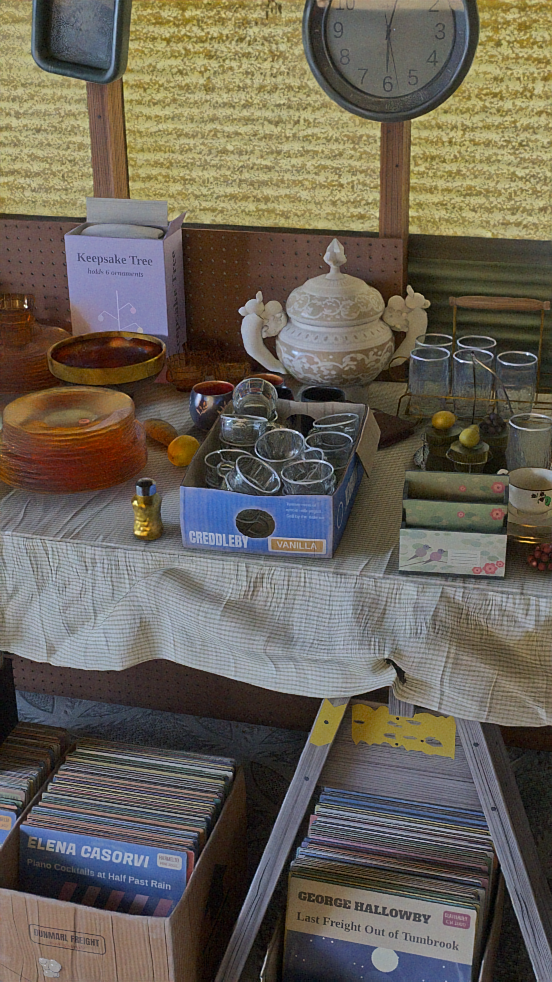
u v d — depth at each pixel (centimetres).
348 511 211.9
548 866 271.1
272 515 199.8
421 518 197.7
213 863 236.2
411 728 199.1
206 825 236.2
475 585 194.1
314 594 199.9
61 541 210.0
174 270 268.2
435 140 266.3
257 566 201.8
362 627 192.9
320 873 225.1
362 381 255.2
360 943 222.7
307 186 276.8
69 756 255.4
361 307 249.2
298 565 200.5
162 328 268.1
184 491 201.9
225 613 200.0
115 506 220.2
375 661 189.4
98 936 221.3
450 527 197.5
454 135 264.4
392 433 241.6
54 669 327.5
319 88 268.2
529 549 203.9
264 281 271.6
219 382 251.1
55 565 212.3
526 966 246.5
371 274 265.0
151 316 267.6
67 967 225.9
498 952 249.8
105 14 262.0
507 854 200.5
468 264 274.6
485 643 190.6
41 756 255.0
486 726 194.7
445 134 264.7
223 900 245.9
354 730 202.0
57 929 222.8
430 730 198.4
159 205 269.6
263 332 256.5
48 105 284.1
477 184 267.1
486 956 218.8
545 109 258.4
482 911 221.1
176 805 241.3
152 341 267.4
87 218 274.5
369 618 194.1
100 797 243.7
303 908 224.8
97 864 234.8
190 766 251.4
